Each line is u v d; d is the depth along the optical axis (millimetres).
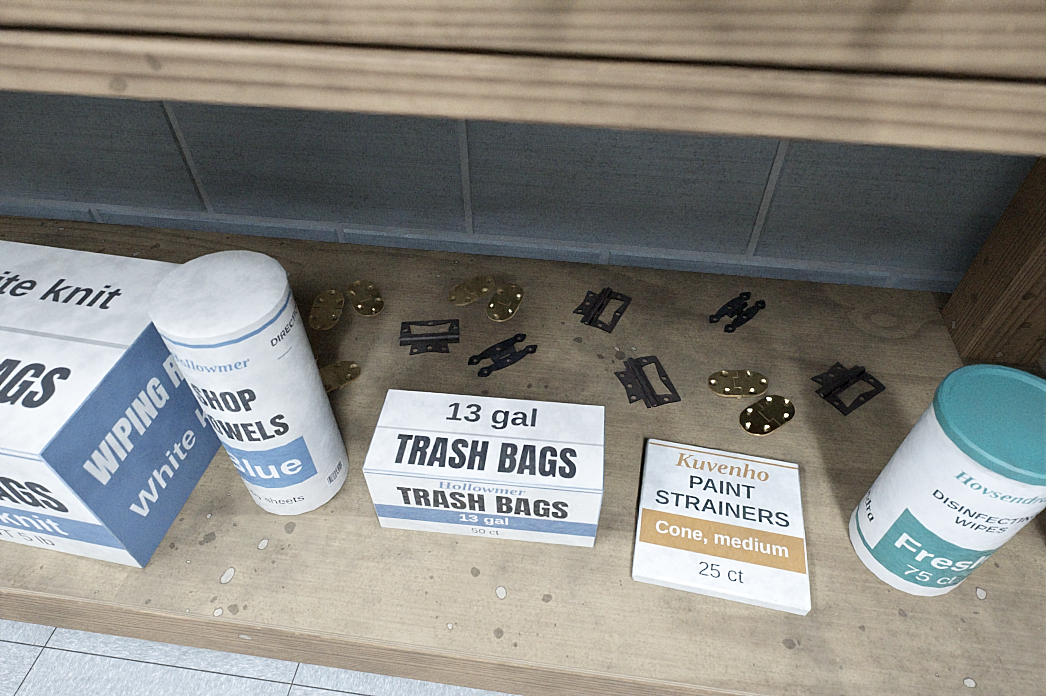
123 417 573
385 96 210
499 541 647
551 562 632
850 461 711
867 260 907
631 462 711
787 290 907
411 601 606
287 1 192
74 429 521
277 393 546
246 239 991
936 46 178
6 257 657
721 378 789
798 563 613
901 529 570
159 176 968
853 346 831
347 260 955
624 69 195
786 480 676
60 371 550
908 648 575
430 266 945
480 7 186
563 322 863
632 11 182
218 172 949
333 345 835
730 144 813
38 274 638
